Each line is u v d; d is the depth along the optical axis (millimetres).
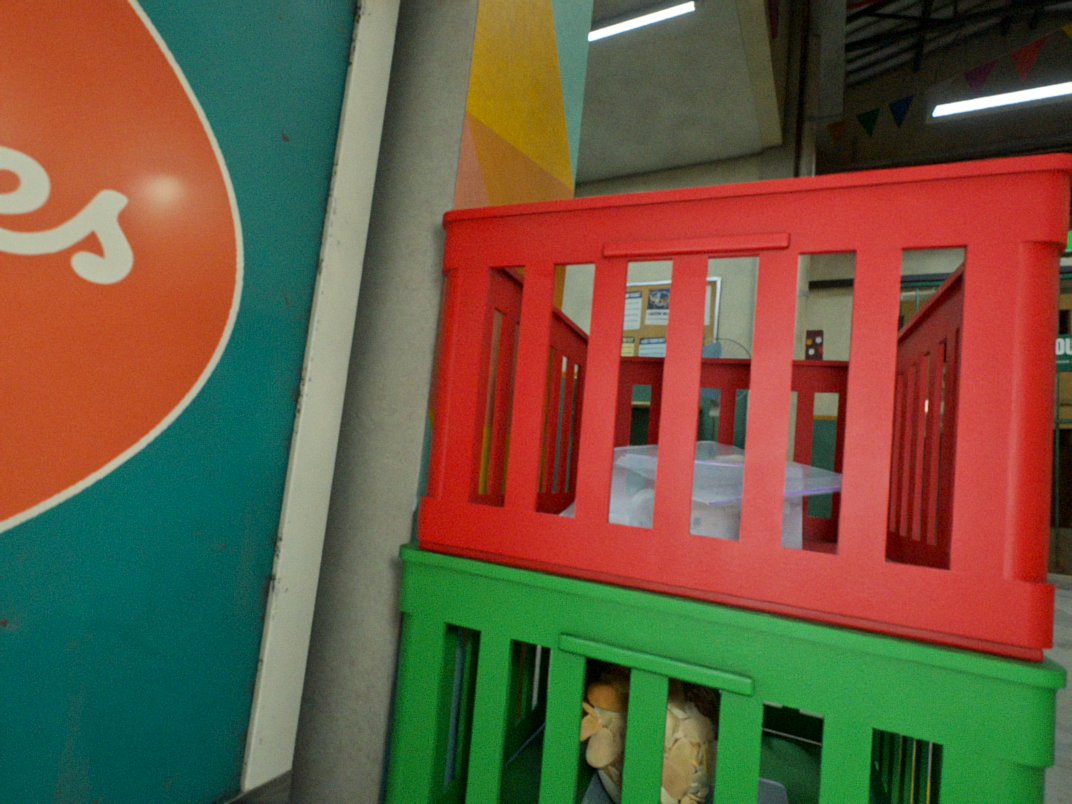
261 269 397
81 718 311
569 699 268
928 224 236
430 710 296
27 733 290
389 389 465
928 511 364
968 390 223
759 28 2771
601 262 290
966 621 215
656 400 664
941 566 331
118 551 324
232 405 382
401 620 427
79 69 298
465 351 314
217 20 362
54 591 298
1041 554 213
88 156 303
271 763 412
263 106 393
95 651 316
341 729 437
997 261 225
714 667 244
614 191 4303
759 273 259
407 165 493
